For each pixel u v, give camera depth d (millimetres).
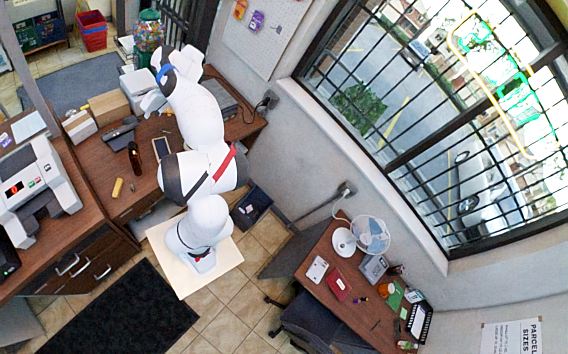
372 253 1169
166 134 1046
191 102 416
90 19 1619
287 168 1613
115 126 910
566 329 489
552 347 499
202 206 450
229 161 451
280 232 2013
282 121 1384
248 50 1175
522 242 839
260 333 1495
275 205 2002
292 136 1406
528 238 815
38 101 441
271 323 1575
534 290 786
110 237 784
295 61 1162
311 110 1221
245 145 1734
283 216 2016
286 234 2034
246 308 1546
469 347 964
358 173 1251
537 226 770
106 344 933
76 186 600
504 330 842
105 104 830
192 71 569
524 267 796
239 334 1421
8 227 351
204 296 1442
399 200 1261
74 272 674
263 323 1546
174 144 1047
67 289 699
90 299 1015
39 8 1106
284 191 1796
